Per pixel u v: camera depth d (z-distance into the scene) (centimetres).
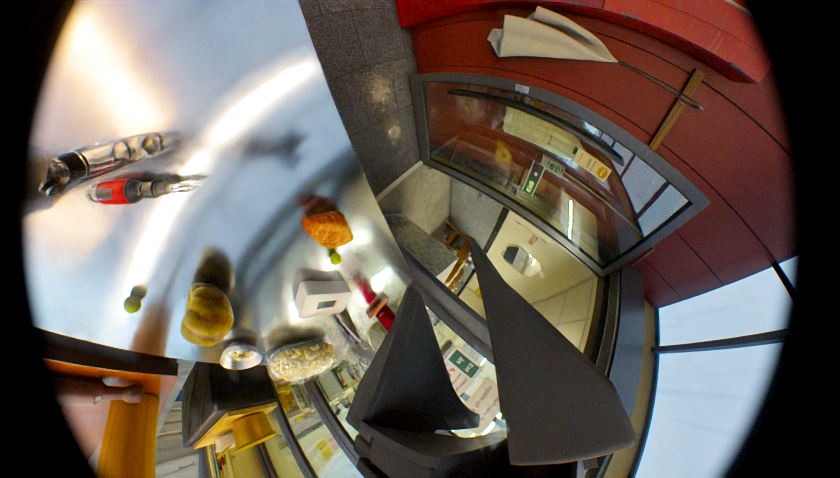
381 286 53.2
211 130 5.3
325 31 39.1
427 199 211.6
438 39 64.1
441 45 66.8
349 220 28.9
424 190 194.9
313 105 14.1
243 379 16.5
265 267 17.5
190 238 5.7
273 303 20.6
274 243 17.9
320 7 27.6
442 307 77.9
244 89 6.4
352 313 46.8
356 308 47.3
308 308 25.1
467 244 259.1
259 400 15.9
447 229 345.4
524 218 101.7
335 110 16.8
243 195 11.6
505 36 31.9
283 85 9.8
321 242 21.0
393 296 67.6
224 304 8.9
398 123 114.9
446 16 47.3
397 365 5.6
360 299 46.4
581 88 27.2
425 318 8.7
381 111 97.8
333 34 43.1
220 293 9.1
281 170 15.0
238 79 5.3
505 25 26.7
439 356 7.3
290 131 13.6
